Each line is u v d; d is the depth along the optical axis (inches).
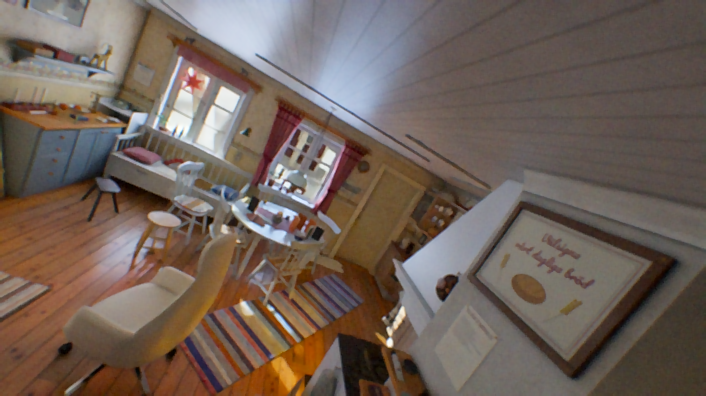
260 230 124.41
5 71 96.61
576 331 31.05
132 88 157.87
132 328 65.89
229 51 152.34
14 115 97.85
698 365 29.93
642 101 16.93
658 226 28.78
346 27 31.17
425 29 22.61
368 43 32.10
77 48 119.15
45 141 104.70
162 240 129.11
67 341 73.22
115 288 94.38
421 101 42.53
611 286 30.07
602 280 31.04
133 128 154.83
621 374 28.07
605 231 33.36
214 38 128.62
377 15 24.75
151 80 158.22
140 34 150.88
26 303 76.04
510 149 40.89
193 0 66.71
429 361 48.39
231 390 84.00
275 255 133.98
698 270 25.31
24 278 81.91
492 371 37.85
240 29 69.12
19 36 96.02
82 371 69.12
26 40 98.72
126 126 145.98
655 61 13.83
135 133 155.46
